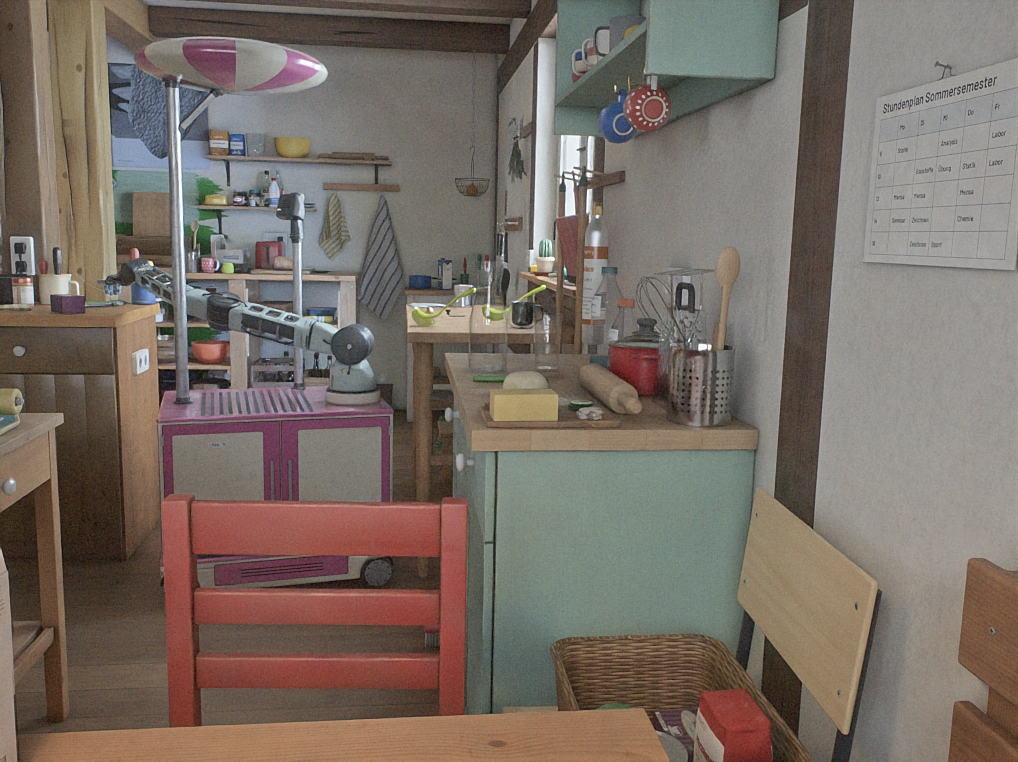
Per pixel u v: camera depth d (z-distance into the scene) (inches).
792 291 56.54
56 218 146.99
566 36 92.60
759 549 54.54
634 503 61.90
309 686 47.36
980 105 38.03
